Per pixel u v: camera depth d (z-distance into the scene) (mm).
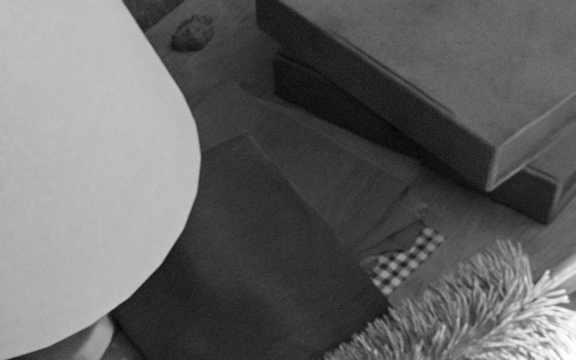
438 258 737
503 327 642
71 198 522
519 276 638
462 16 736
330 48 760
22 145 495
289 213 739
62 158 509
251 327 705
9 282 533
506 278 638
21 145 495
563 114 704
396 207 739
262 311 705
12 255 524
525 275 654
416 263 737
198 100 863
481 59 711
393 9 753
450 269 730
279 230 737
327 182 757
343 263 717
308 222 732
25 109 488
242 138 773
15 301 540
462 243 740
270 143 793
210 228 747
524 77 696
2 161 495
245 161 766
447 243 742
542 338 656
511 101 687
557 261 717
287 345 694
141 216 555
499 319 640
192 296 726
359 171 751
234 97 817
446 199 762
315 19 763
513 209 746
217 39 897
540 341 655
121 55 532
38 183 508
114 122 527
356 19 755
